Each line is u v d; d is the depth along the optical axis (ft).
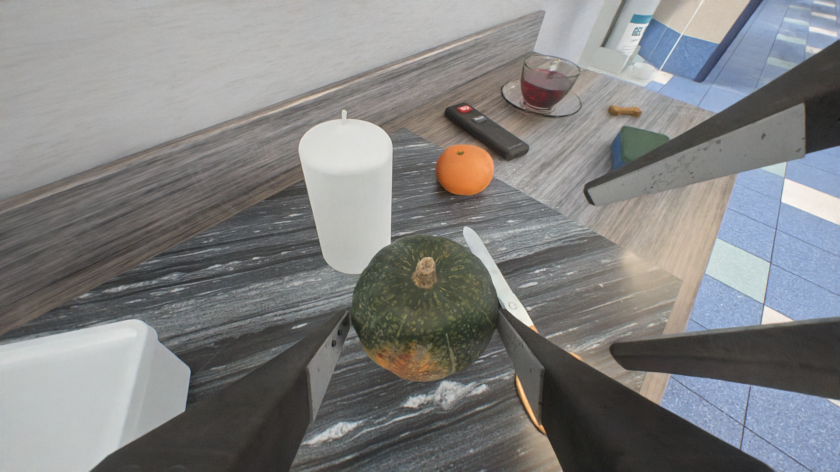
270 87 1.201
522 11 2.225
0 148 0.785
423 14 1.566
